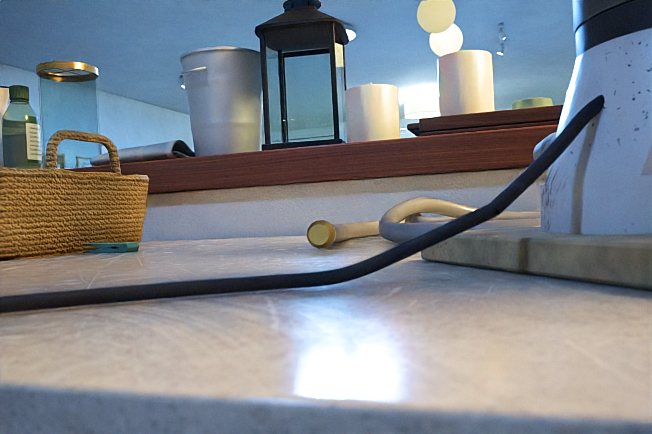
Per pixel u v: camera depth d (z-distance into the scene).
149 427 0.095
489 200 0.673
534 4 4.251
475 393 0.085
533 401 0.080
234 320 0.156
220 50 0.789
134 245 0.549
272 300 0.189
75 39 4.504
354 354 0.113
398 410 0.082
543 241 0.211
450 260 0.274
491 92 0.725
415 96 7.592
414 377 0.095
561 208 0.238
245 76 0.808
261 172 0.740
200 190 0.792
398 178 0.706
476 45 5.290
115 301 0.194
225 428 0.091
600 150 0.220
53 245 0.546
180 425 0.093
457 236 0.269
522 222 0.391
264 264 0.330
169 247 0.597
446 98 0.728
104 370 0.110
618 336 0.115
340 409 0.085
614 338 0.114
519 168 0.662
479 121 0.679
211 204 0.787
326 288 0.212
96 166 0.821
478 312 0.149
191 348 0.125
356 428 0.084
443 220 0.507
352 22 4.471
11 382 0.106
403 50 5.342
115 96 6.541
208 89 0.797
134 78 5.849
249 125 0.818
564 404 0.078
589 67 0.239
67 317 0.175
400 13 4.317
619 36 0.227
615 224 0.212
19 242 0.511
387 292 0.194
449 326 0.134
